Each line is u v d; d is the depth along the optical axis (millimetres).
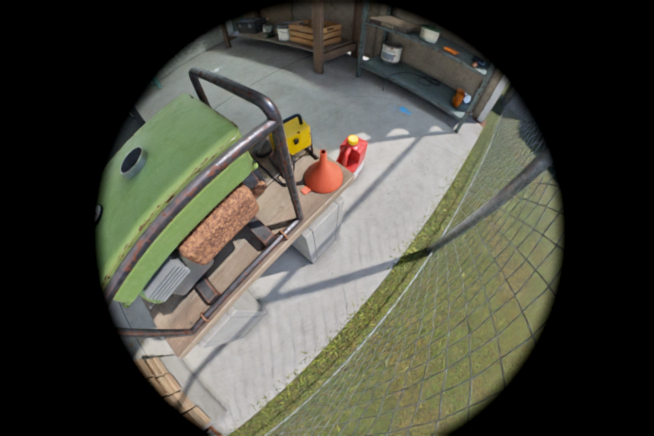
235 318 638
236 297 590
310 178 678
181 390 637
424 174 1238
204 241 371
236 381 826
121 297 260
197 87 404
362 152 1031
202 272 525
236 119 1408
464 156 1311
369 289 1000
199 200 322
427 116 1444
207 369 836
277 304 971
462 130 1414
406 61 1514
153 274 335
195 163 282
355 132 1347
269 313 955
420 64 1449
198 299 567
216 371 837
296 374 854
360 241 1084
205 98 447
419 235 1097
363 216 1132
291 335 921
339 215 826
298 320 947
